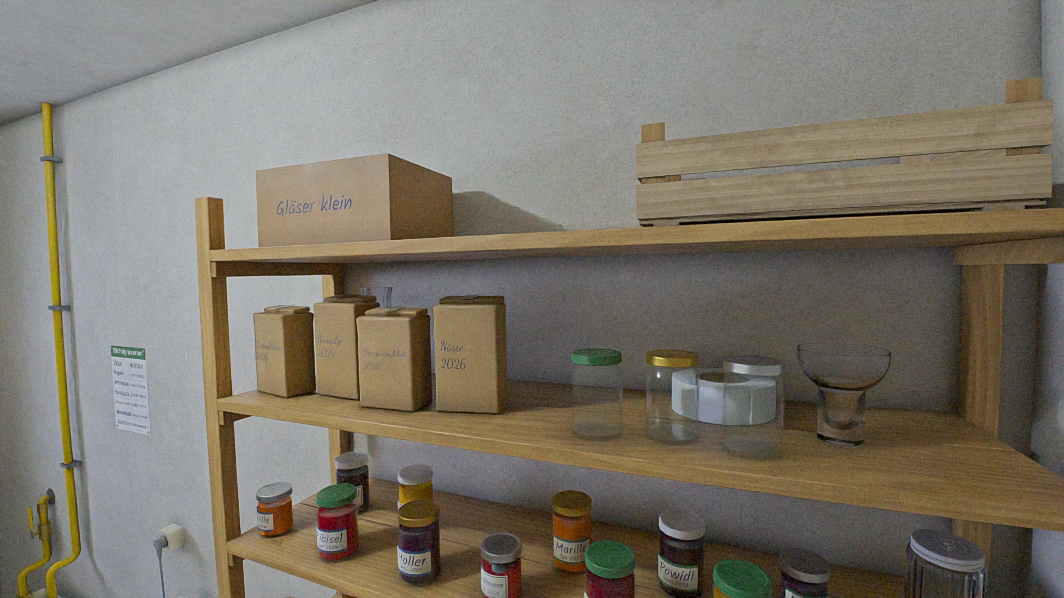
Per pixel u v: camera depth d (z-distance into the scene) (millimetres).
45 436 1818
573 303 932
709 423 686
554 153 932
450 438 659
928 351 712
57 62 1321
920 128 453
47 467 1827
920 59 696
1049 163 416
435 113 1033
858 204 477
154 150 1437
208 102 1327
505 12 957
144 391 1521
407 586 743
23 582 1732
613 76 879
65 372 1683
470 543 862
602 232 560
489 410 741
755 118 790
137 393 1538
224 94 1298
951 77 683
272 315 861
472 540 872
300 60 1181
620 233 552
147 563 1577
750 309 808
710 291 832
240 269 889
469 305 740
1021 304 665
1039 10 638
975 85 672
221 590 886
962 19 673
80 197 1622
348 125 1130
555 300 947
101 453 1654
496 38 968
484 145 991
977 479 477
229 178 1306
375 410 775
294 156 1205
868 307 740
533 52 938
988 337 655
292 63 1192
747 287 808
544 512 971
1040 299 651
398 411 768
